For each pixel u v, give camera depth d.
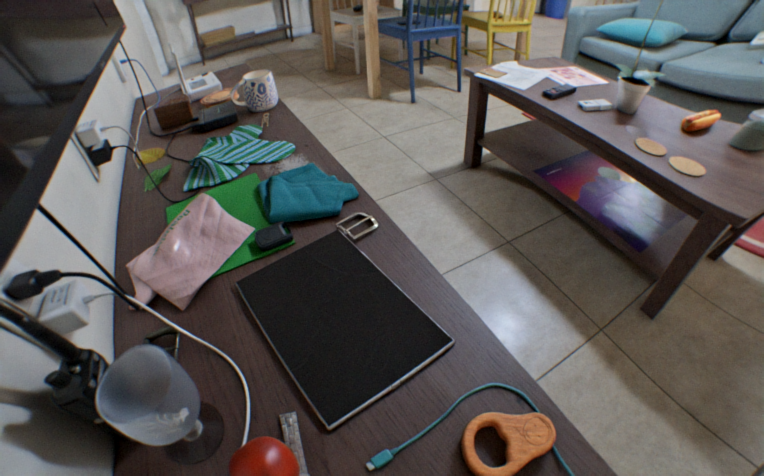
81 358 0.275
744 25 1.855
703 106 1.680
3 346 0.261
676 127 1.058
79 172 0.505
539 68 1.444
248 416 0.359
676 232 1.127
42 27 0.298
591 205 1.245
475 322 0.442
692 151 0.938
